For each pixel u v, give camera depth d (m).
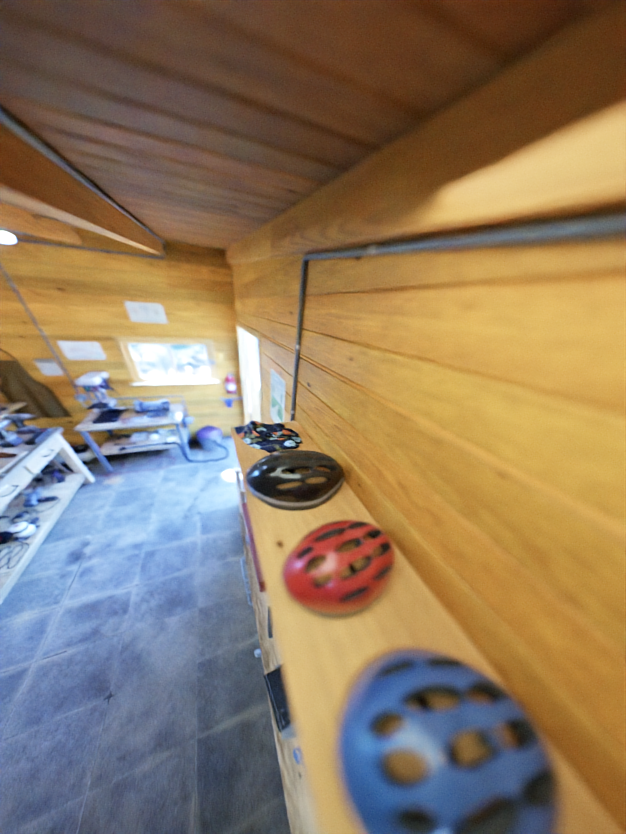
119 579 1.666
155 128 0.341
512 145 0.197
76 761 1.008
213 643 1.388
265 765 1.031
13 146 0.362
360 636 0.355
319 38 0.188
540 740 0.232
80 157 0.475
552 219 0.206
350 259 0.494
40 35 0.215
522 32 0.167
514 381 0.257
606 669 0.224
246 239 1.211
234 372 2.890
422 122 0.266
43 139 0.417
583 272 0.199
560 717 0.267
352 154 0.347
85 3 0.183
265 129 0.313
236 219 0.857
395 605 0.397
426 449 0.385
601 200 0.162
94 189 0.611
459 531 0.351
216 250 2.097
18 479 1.615
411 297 0.366
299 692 0.299
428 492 0.396
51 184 0.449
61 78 0.265
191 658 1.323
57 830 0.877
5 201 1.046
